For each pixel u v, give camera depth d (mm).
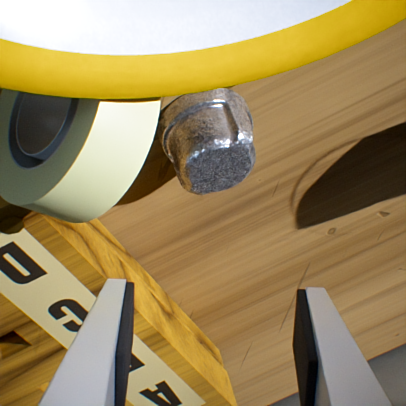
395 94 380
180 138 351
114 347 220
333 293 464
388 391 511
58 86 273
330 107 377
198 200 396
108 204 300
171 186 387
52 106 322
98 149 287
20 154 315
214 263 427
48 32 266
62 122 325
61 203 297
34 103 318
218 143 344
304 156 393
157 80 280
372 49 361
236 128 346
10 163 311
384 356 521
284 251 433
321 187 408
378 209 427
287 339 482
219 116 350
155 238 406
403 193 423
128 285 250
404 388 508
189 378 423
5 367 387
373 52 362
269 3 280
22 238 337
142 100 294
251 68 285
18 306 362
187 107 351
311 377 224
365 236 439
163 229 404
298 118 377
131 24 274
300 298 248
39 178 297
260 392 511
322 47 285
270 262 436
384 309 483
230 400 448
